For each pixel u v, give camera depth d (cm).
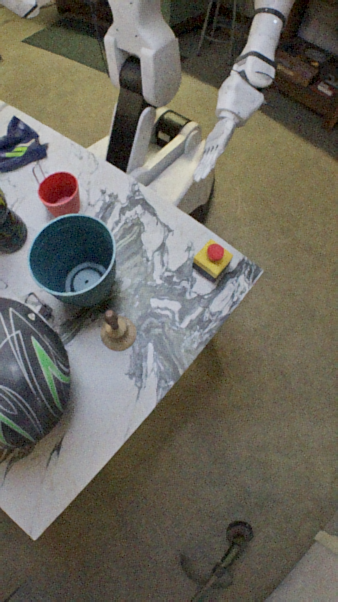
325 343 146.5
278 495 125.4
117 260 79.6
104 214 83.7
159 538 120.0
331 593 84.1
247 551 117.7
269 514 122.8
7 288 77.3
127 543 119.2
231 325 149.1
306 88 177.4
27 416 48.6
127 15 67.7
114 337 68.4
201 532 120.9
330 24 178.5
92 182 87.1
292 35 196.8
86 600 109.8
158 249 80.6
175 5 184.7
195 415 136.7
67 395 58.7
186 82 203.6
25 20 246.0
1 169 86.3
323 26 183.7
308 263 159.3
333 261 160.0
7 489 62.7
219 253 71.6
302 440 132.8
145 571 115.1
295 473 128.3
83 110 193.5
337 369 142.6
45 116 192.4
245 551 117.7
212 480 128.0
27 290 77.1
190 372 142.5
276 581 112.4
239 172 176.7
